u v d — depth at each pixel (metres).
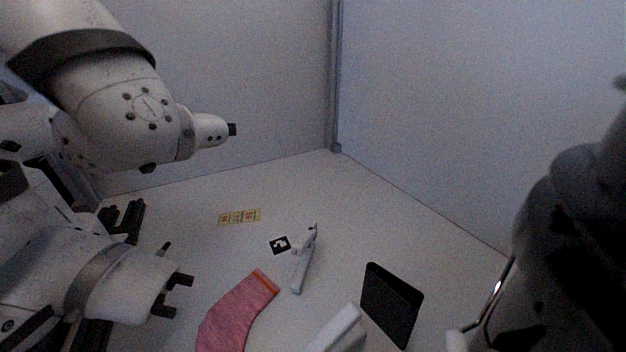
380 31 0.578
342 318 0.257
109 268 0.225
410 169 0.598
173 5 0.525
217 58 0.615
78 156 0.187
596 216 0.080
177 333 0.321
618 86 0.088
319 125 0.880
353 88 0.735
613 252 0.068
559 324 0.078
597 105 0.289
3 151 0.275
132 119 0.170
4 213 0.167
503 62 0.366
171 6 0.524
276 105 0.757
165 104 0.193
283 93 0.751
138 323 0.226
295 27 0.677
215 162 0.742
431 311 0.343
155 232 0.506
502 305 0.151
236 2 0.581
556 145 0.333
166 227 0.520
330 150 0.908
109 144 0.172
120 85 0.167
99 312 0.217
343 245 0.464
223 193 0.644
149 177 0.664
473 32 0.394
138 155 0.188
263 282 0.384
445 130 0.484
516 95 0.361
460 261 0.424
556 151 0.334
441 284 0.383
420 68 0.502
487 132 0.411
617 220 0.076
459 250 0.448
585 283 0.078
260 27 0.632
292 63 0.721
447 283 0.385
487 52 0.382
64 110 0.165
